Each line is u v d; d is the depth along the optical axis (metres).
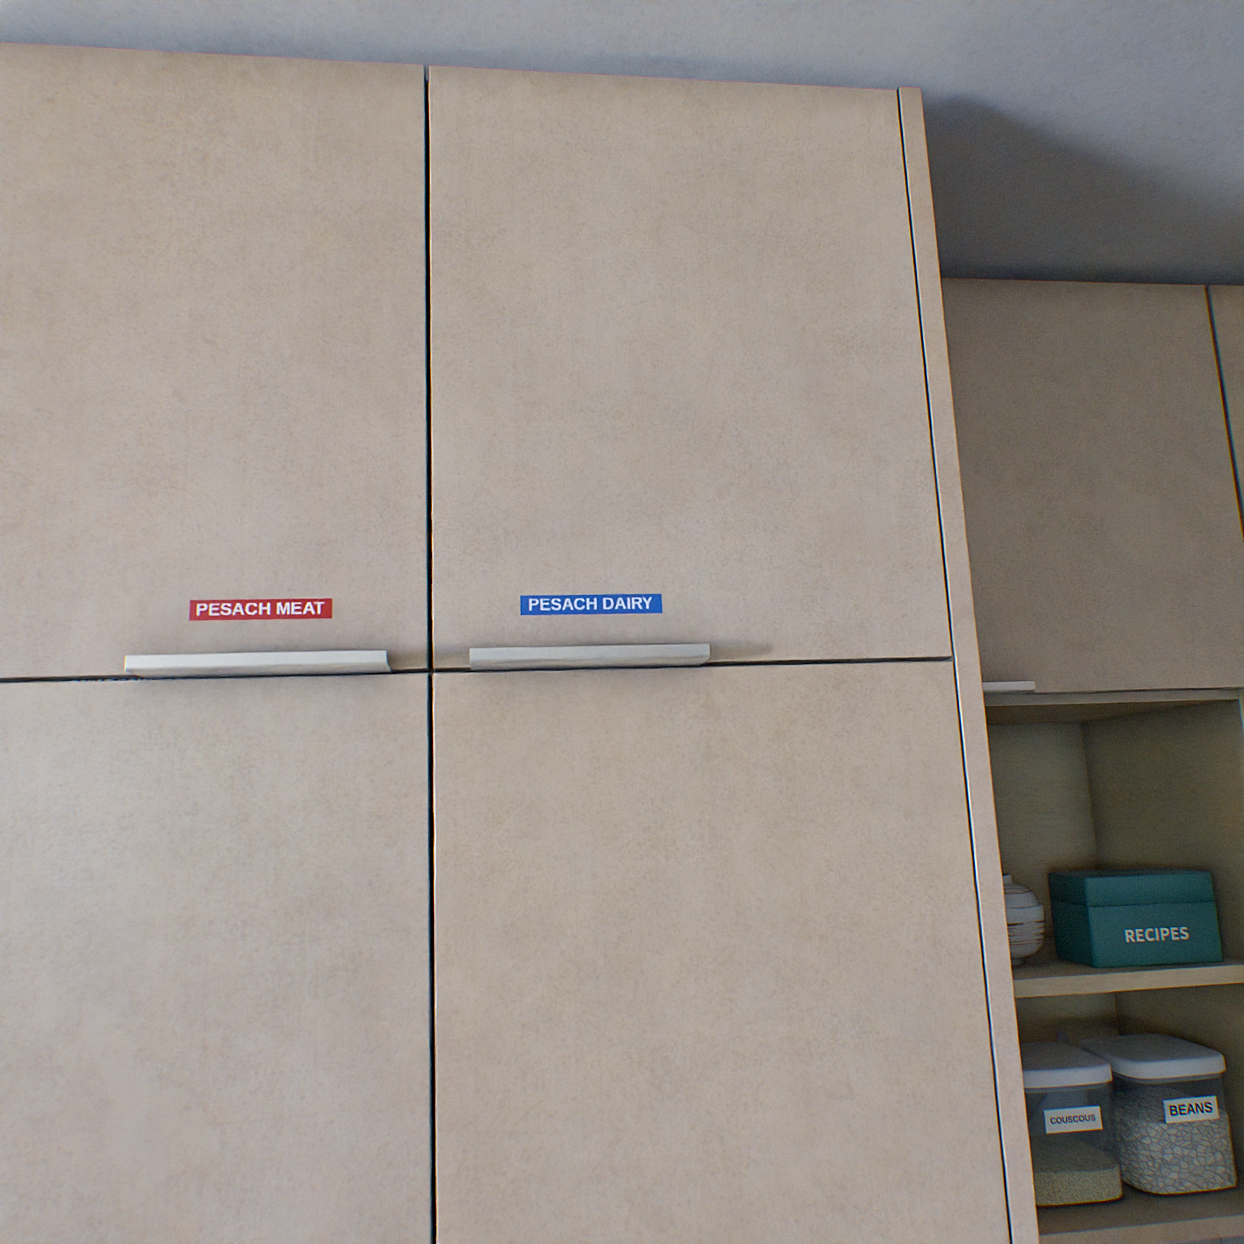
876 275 0.767
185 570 0.663
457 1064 0.629
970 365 1.079
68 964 0.612
